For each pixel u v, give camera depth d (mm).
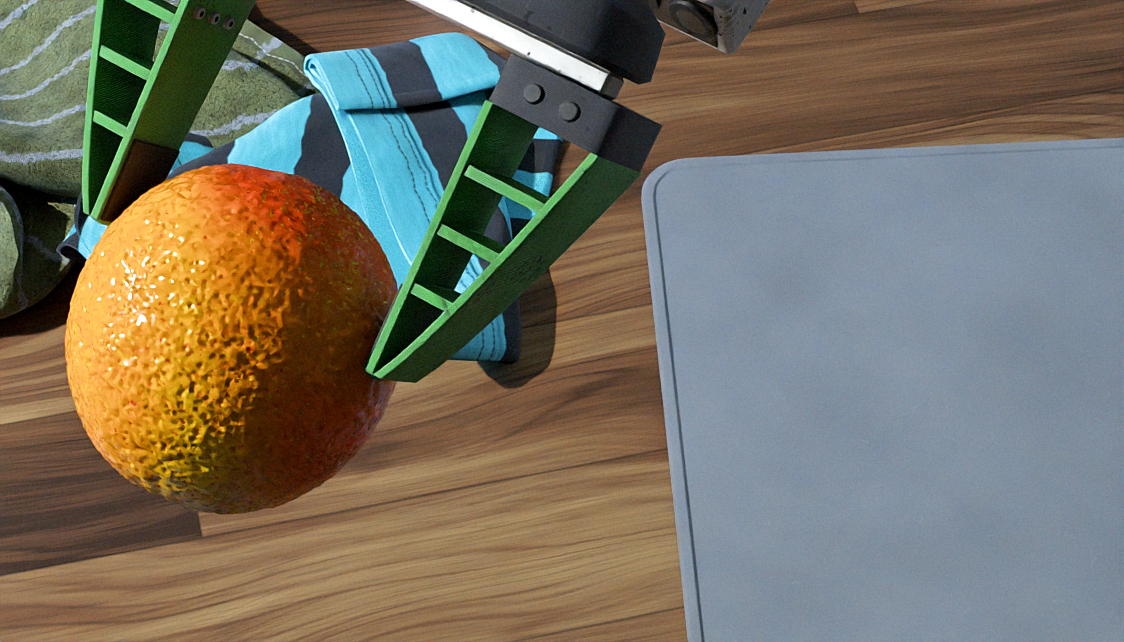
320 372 582
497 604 962
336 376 585
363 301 590
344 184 1069
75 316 595
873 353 1038
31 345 1052
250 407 577
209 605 964
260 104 1097
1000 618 951
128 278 582
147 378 577
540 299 1063
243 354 574
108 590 969
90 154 612
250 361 575
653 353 1042
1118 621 949
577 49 562
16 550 982
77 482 1004
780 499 991
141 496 999
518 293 594
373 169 1069
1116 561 967
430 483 1001
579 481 1000
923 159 1111
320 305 581
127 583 971
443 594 966
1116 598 956
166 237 583
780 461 1003
